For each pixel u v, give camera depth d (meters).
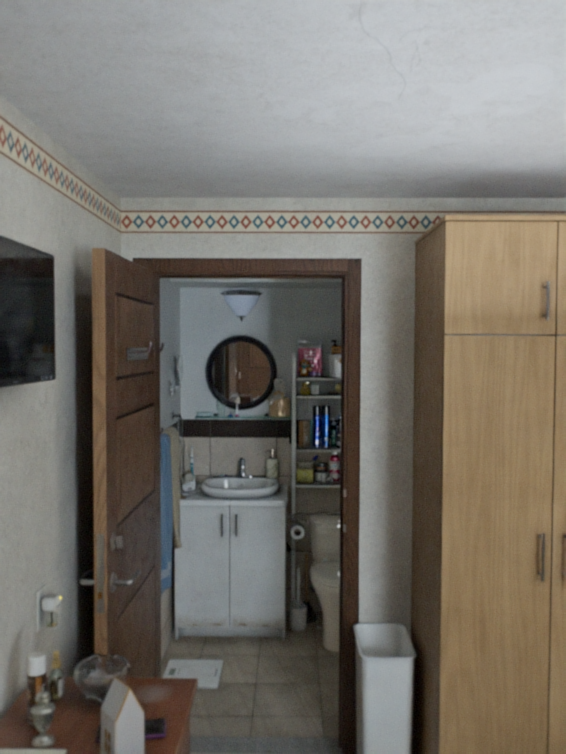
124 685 1.497
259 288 4.572
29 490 1.933
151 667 2.817
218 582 4.156
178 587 4.160
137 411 2.570
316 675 3.742
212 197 2.931
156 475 2.893
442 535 2.384
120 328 2.317
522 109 1.829
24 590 1.900
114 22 1.345
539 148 2.189
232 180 2.628
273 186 2.725
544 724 2.406
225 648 4.072
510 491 2.375
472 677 2.403
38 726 1.579
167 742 1.600
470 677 2.403
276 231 2.938
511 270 2.344
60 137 2.092
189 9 1.292
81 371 2.405
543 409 2.362
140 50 1.472
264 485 4.486
